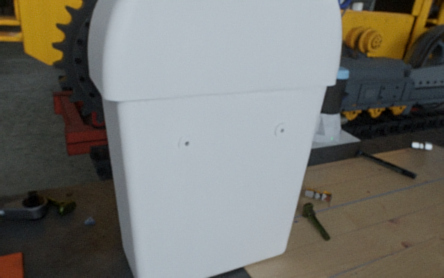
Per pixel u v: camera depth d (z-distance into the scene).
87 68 1.929
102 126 2.657
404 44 3.757
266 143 0.418
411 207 0.687
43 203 0.553
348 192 0.717
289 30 0.366
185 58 0.328
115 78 0.308
